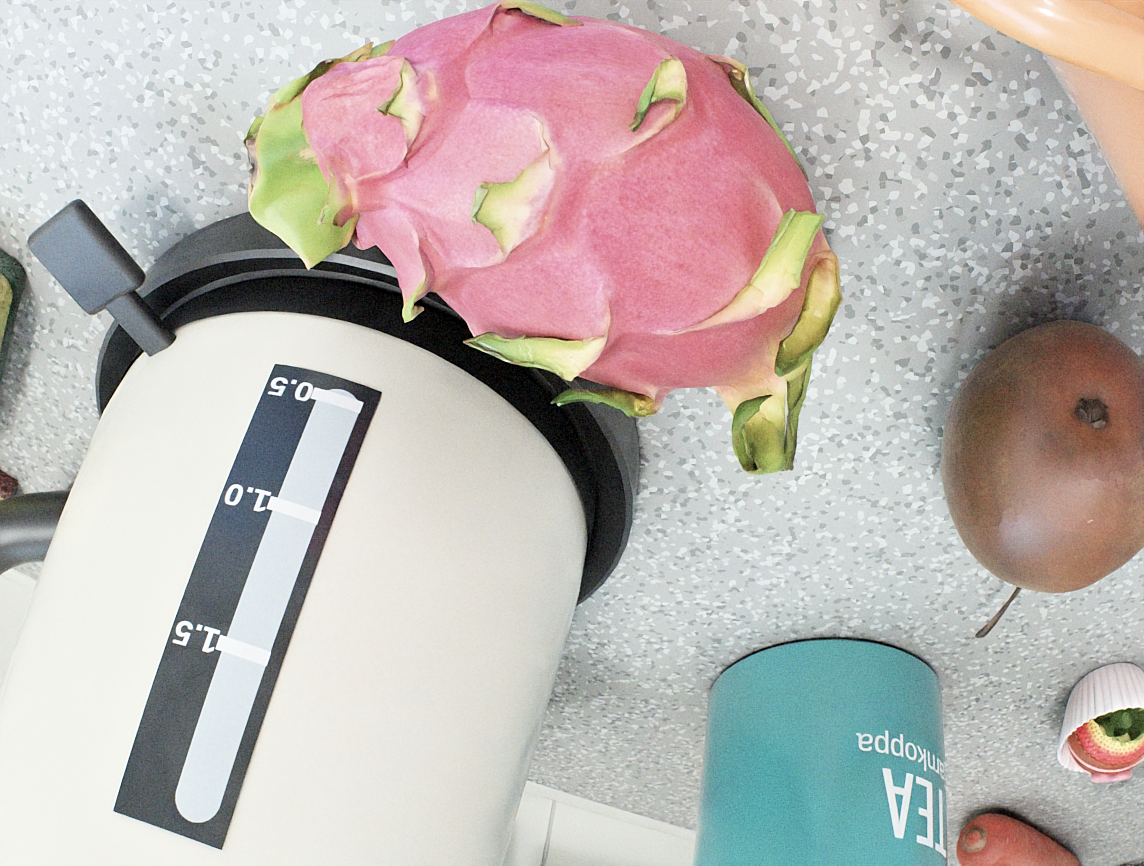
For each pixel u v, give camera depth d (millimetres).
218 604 184
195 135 232
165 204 251
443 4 197
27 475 368
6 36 210
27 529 271
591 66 153
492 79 151
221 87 220
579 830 517
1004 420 203
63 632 185
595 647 389
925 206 215
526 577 233
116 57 215
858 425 274
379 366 226
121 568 190
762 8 186
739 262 165
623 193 155
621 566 344
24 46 213
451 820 195
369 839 176
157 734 166
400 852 181
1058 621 331
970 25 177
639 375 187
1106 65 103
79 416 331
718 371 188
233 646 180
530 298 167
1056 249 215
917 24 181
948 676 369
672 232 159
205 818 160
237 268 241
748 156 164
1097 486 187
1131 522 190
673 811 513
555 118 150
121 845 154
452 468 223
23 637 197
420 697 196
